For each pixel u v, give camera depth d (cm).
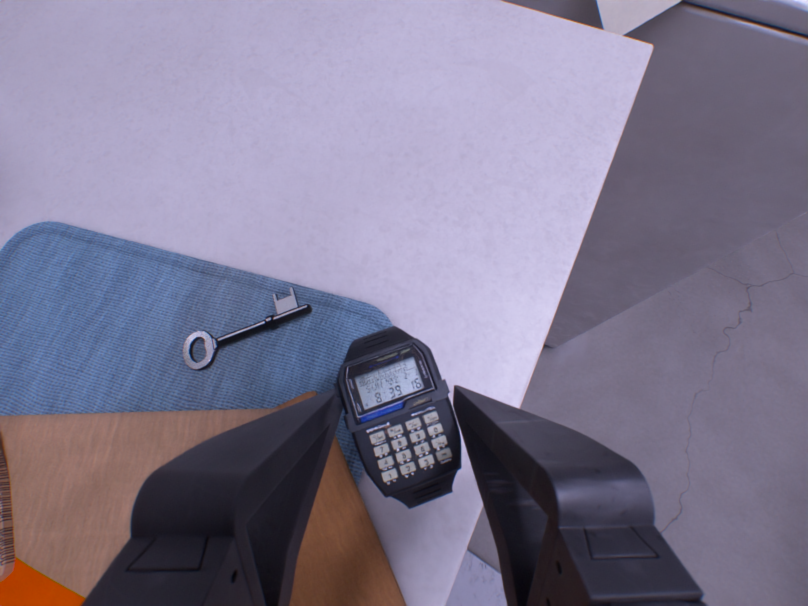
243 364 19.7
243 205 23.1
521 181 23.1
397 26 27.6
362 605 16.0
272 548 9.0
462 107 25.0
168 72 26.8
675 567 5.9
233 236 22.4
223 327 20.4
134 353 20.1
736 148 35.1
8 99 26.4
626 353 109.4
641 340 110.5
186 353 19.6
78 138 25.1
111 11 29.0
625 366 108.3
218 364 19.8
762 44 27.5
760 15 26.1
